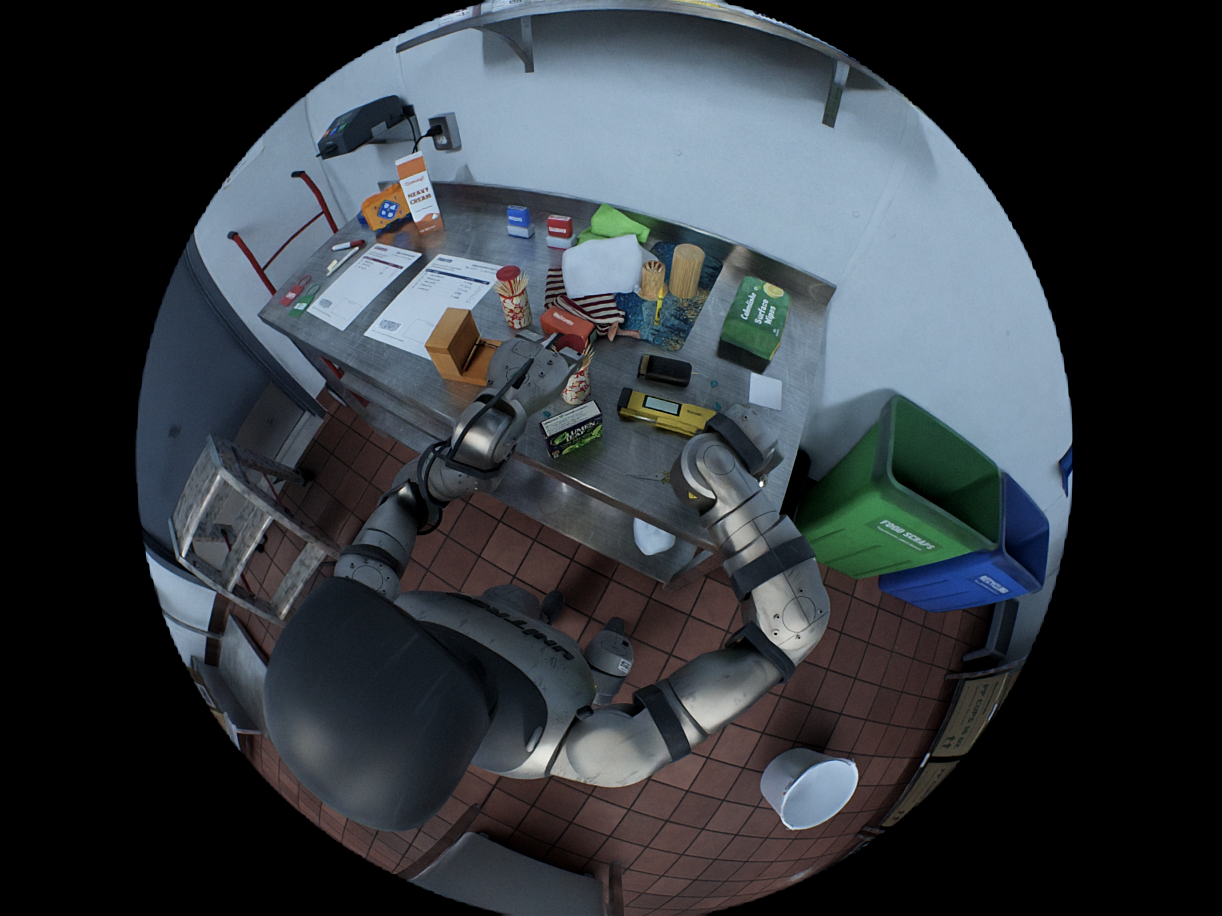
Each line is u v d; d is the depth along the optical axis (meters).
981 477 0.794
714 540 0.309
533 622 0.381
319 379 1.563
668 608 1.339
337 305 0.768
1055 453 0.502
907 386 0.807
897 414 0.858
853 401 0.969
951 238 0.435
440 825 0.928
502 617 0.346
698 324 0.709
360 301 0.766
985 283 0.442
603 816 0.996
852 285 0.688
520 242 0.825
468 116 0.685
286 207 0.922
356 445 1.614
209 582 0.731
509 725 0.246
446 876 0.488
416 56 0.476
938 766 0.667
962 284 0.493
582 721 0.262
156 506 0.735
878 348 0.778
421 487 0.426
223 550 1.268
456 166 0.859
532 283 0.759
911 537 0.862
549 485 1.322
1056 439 0.474
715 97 0.476
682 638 1.292
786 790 0.822
